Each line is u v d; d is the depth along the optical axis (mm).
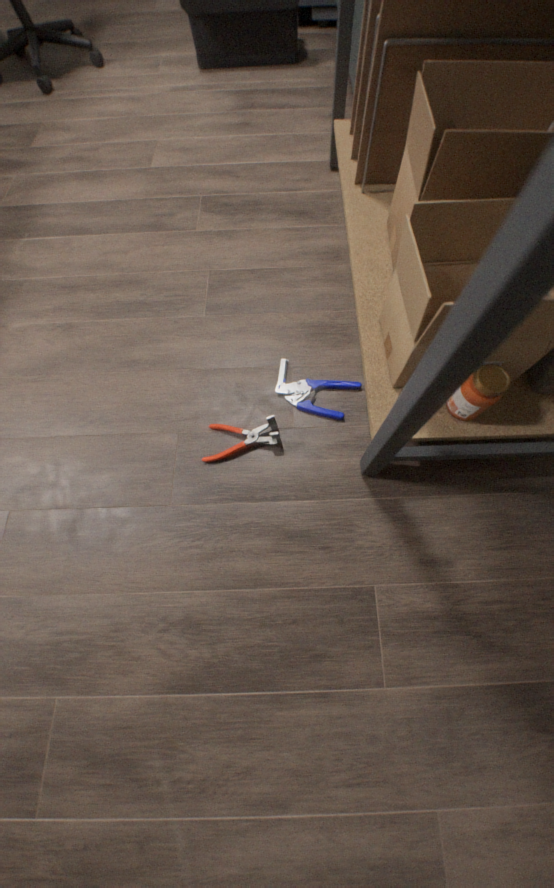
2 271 908
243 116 1174
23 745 524
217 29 1203
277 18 1186
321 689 550
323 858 473
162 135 1137
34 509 665
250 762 516
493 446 576
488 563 619
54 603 601
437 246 500
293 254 915
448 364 267
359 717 536
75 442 717
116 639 580
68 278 894
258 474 687
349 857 473
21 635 582
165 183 1038
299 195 1007
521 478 678
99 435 723
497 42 547
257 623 587
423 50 562
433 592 602
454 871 466
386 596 601
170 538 642
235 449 683
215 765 514
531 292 191
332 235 941
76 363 792
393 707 540
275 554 629
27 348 810
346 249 920
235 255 916
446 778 506
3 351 808
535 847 474
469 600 597
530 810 490
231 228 956
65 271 904
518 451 572
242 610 595
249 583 611
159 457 702
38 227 972
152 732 530
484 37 545
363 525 647
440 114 564
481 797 496
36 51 1208
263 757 518
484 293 204
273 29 1213
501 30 537
